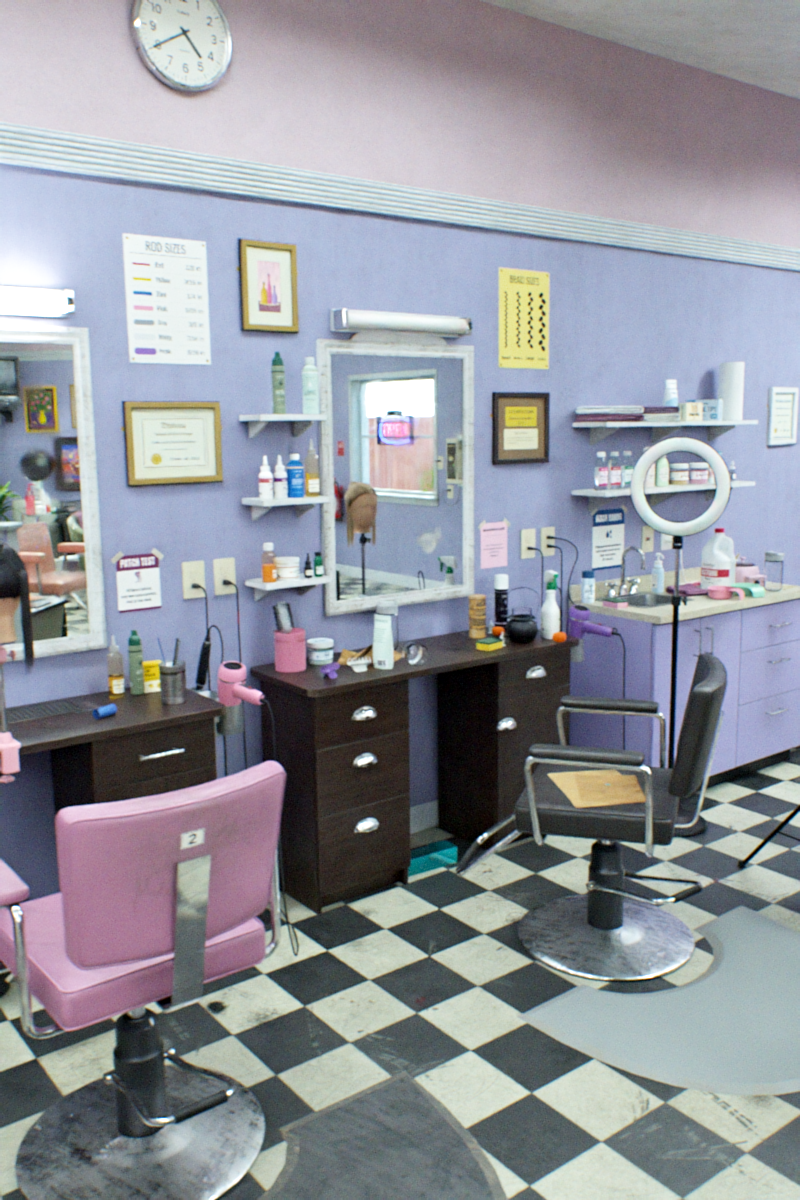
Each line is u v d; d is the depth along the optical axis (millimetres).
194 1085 2679
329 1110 2603
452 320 4101
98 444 3378
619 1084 2706
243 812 2169
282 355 3746
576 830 3192
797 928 3524
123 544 3470
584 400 4706
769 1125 2542
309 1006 3087
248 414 3692
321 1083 2725
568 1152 2457
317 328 3820
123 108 3294
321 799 3588
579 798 3263
